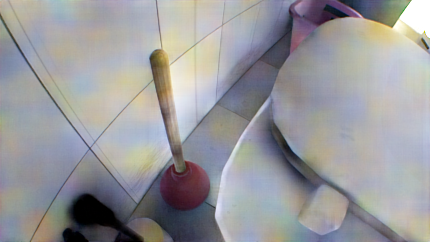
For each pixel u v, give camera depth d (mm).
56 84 188
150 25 257
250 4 445
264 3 498
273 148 239
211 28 397
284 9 645
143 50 285
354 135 204
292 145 204
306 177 224
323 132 201
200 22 352
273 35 746
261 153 235
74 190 329
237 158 230
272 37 752
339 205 193
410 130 223
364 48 252
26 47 120
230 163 228
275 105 209
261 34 645
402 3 514
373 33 273
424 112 239
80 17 152
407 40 300
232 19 436
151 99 393
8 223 212
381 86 233
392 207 197
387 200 197
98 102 274
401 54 271
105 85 266
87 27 171
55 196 290
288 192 230
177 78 426
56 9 119
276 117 206
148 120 429
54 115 213
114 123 338
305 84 213
